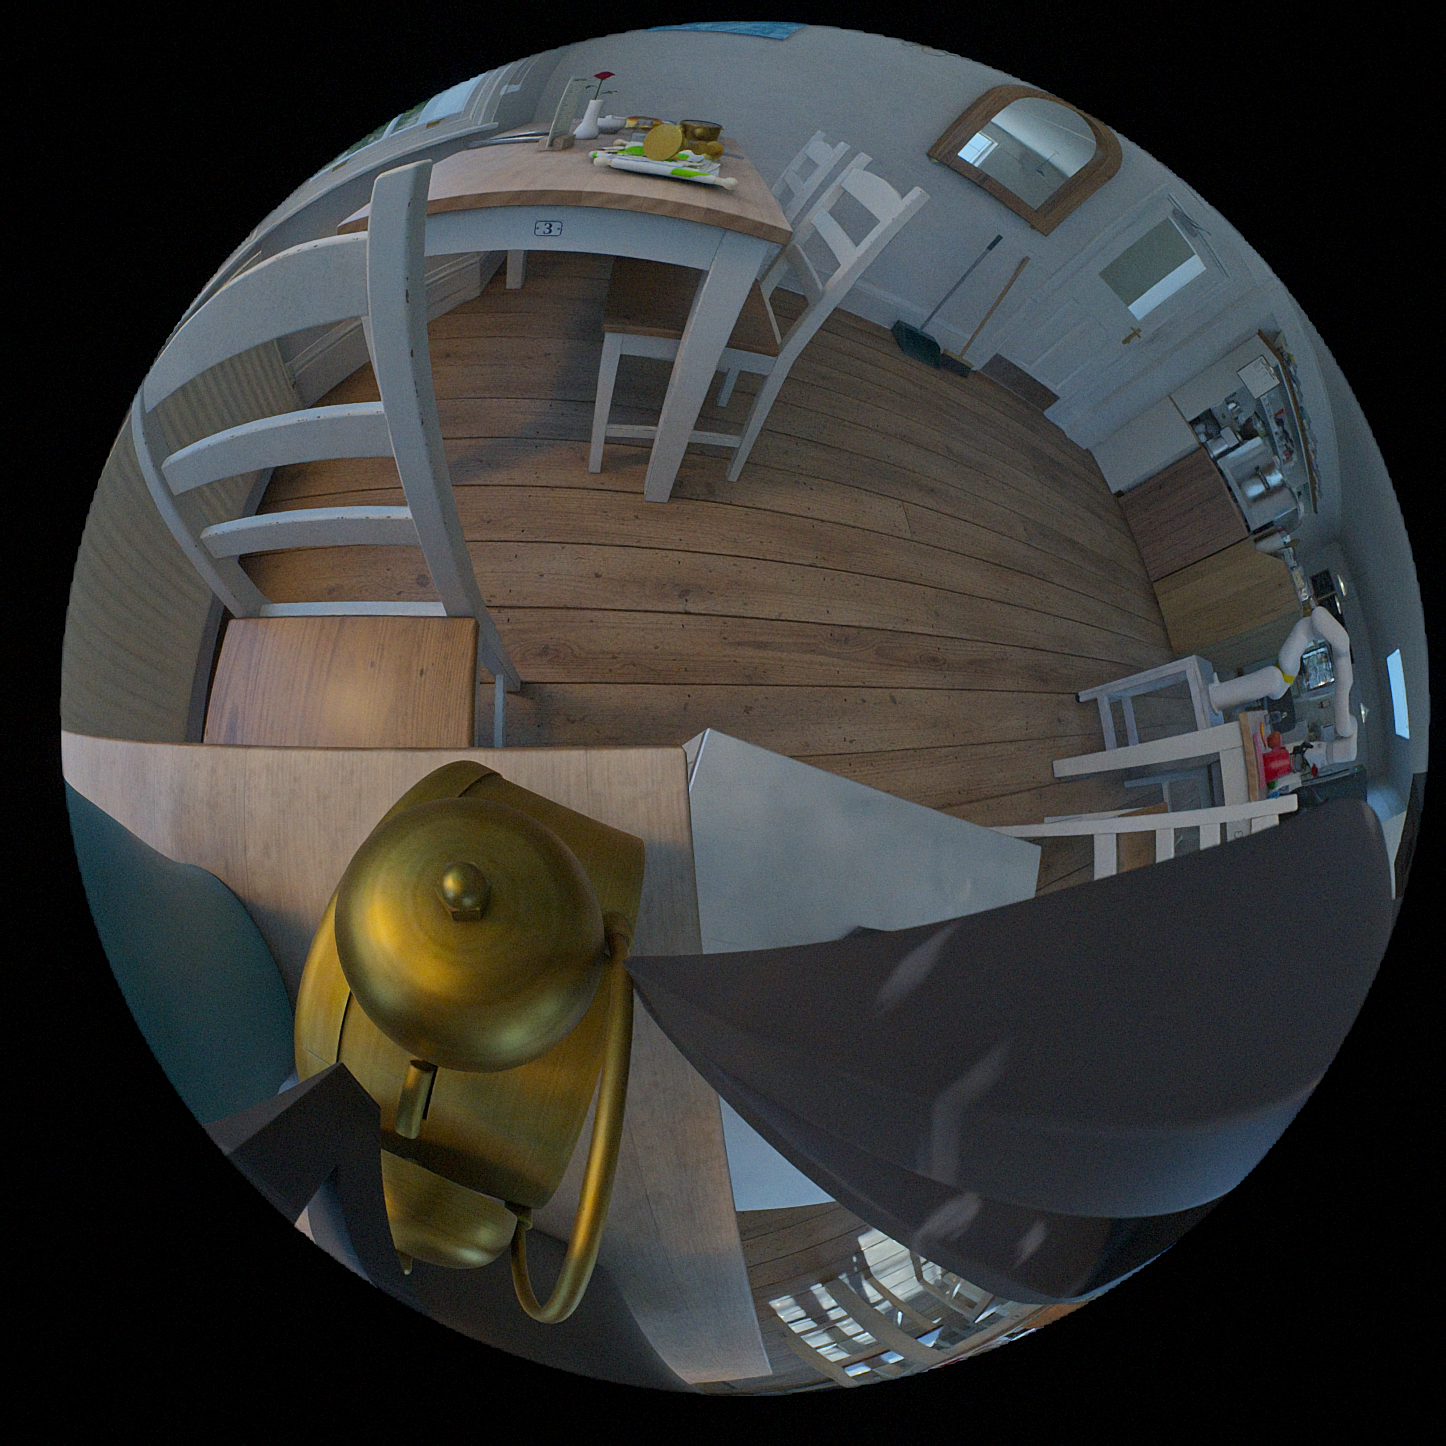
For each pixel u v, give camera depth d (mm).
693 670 1018
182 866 80
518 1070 54
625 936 72
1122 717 1724
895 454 1500
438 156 345
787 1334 429
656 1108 155
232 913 95
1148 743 1052
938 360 1883
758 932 349
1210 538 1890
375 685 394
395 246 105
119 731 215
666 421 815
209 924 72
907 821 424
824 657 1151
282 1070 78
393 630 412
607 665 951
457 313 1008
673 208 364
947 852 434
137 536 206
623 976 55
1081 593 1825
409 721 402
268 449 189
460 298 989
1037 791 1352
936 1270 749
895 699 1204
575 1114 54
